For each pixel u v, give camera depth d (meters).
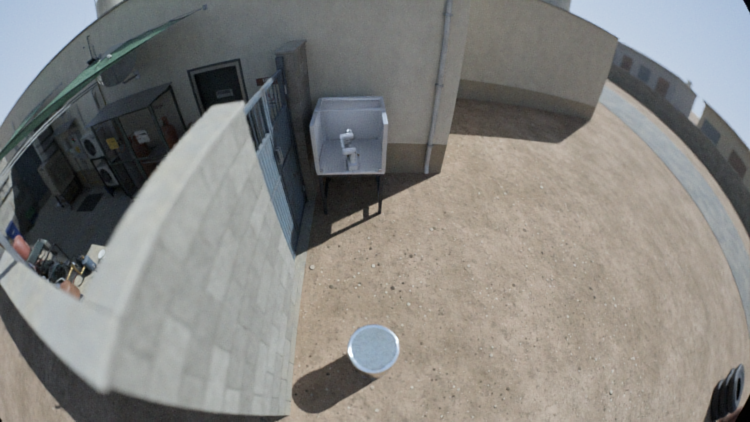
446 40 2.776
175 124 3.501
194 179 0.969
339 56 3.017
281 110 2.618
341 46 2.920
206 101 3.446
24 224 2.799
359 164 3.299
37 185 3.388
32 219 3.210
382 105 3.105
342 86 3.327
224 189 1.247
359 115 3.489
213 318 1.042
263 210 1.824
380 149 3.564
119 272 0.555
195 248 0.965
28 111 2.109
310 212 3.784
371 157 3.428
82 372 0.294
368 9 2.577
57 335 0.326
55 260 2.083
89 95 2.667
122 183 3.551
